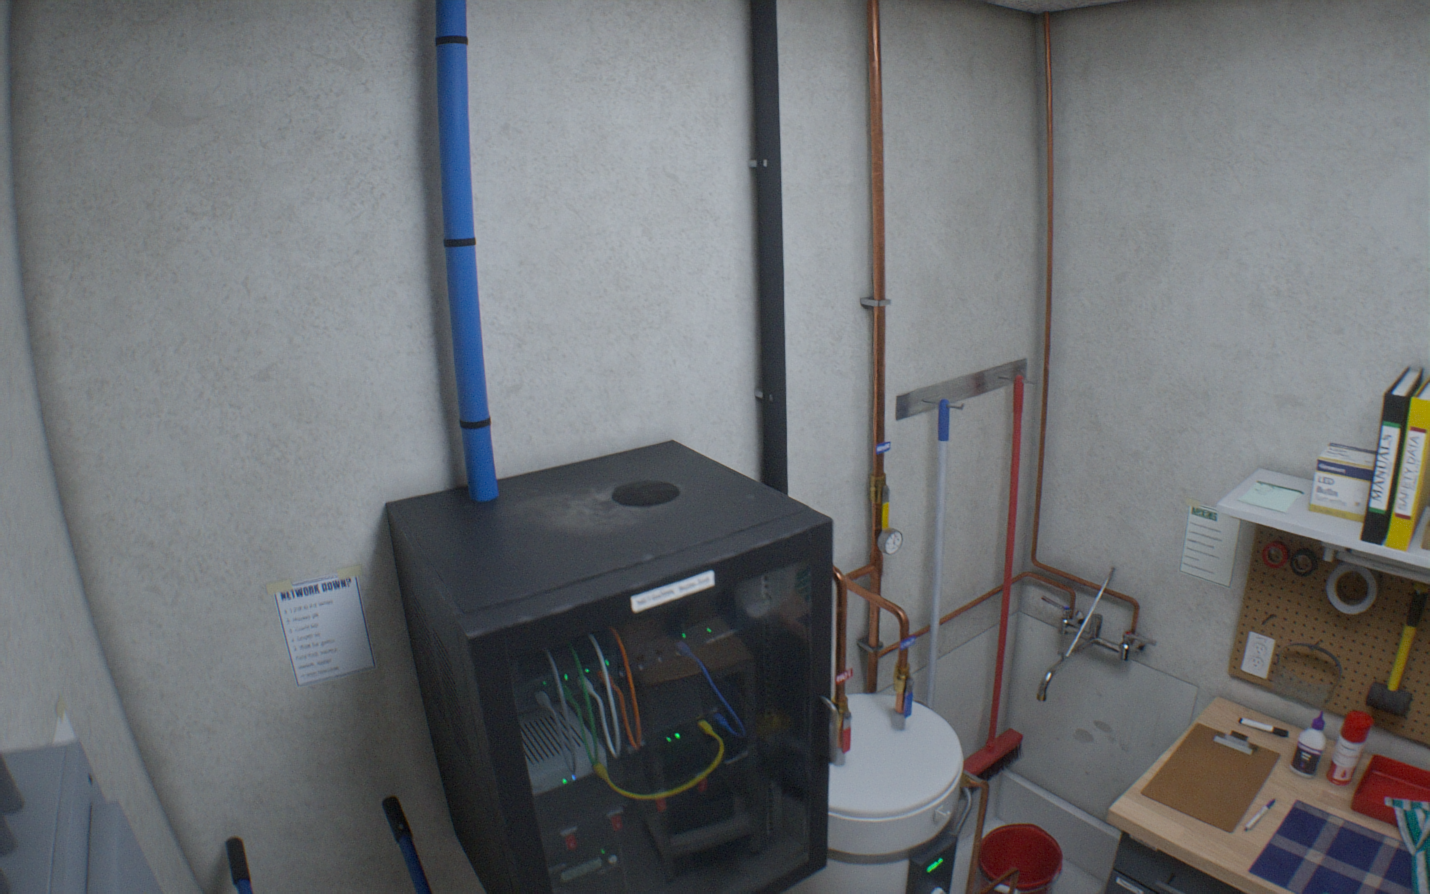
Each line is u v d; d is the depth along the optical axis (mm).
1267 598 1607
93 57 888
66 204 887
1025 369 2133
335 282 1125
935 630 1904
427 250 1204
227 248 1028
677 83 1434
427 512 1158
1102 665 2021
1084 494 2061
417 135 1177
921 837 1401
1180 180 1762
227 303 1034
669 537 1082
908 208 1807
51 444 891
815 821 1192
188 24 961
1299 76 1489
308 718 1127
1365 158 1392
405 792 1229
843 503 1777
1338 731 1449
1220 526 1730
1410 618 1278
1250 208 1623
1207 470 1757
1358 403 1443
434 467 1237
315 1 1063
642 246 1425
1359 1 1350
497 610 885
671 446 1458
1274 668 1584
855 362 1754
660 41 1405
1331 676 1461
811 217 1643
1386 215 1367
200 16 969
